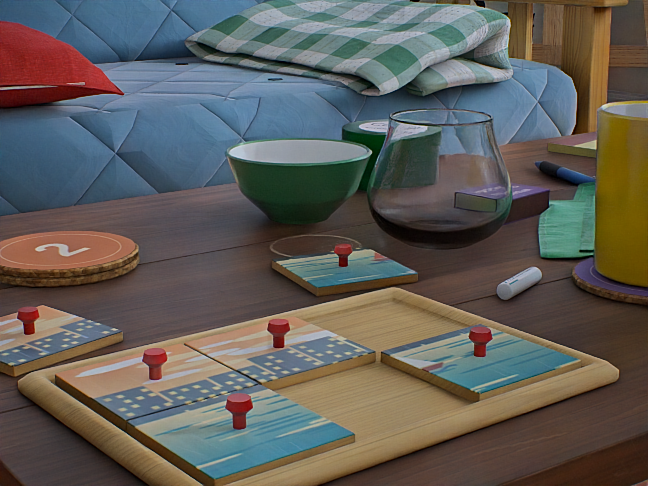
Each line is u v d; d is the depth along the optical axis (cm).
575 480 49.0
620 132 68.1
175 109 157.1
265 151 92.4
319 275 72.3
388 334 62.4
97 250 76.2
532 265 76.5
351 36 185.6
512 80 190.7
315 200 84.9
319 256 76.5
